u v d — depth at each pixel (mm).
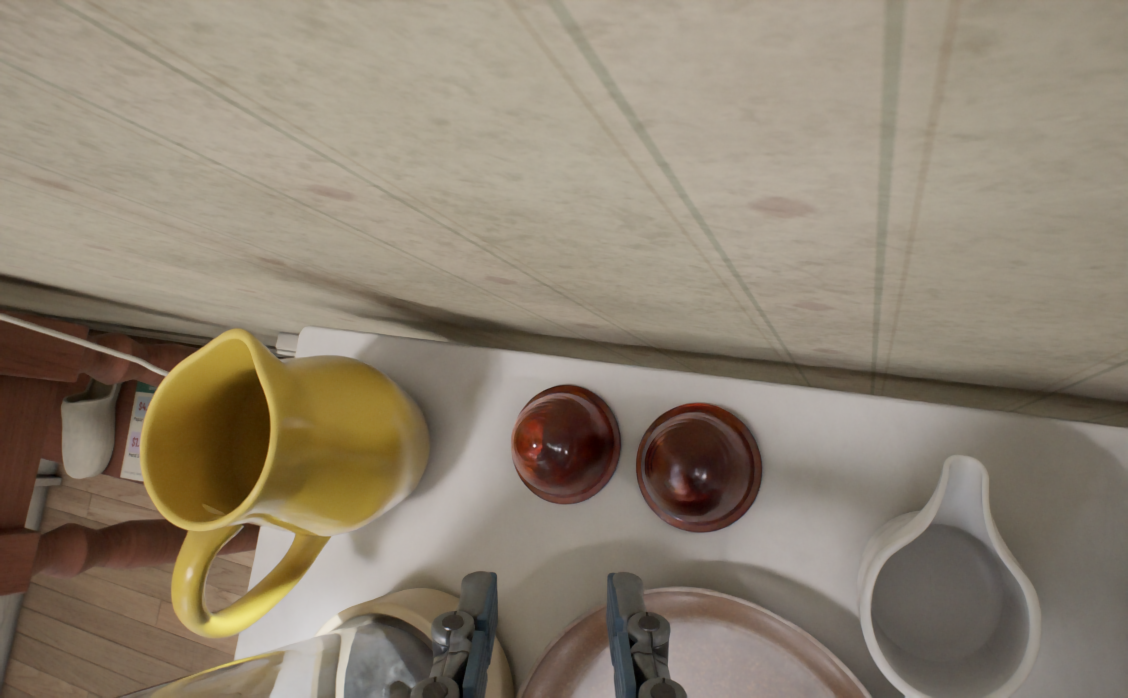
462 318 481
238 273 436
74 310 1251
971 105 110
